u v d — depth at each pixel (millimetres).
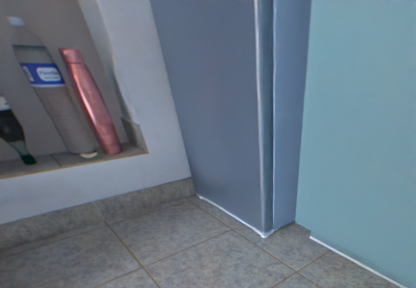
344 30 424
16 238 741
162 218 911
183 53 652
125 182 877
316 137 566
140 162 877
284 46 516
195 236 825
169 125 880
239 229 868
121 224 870
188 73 678
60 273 667
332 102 499
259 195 713
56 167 729
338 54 449
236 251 767
